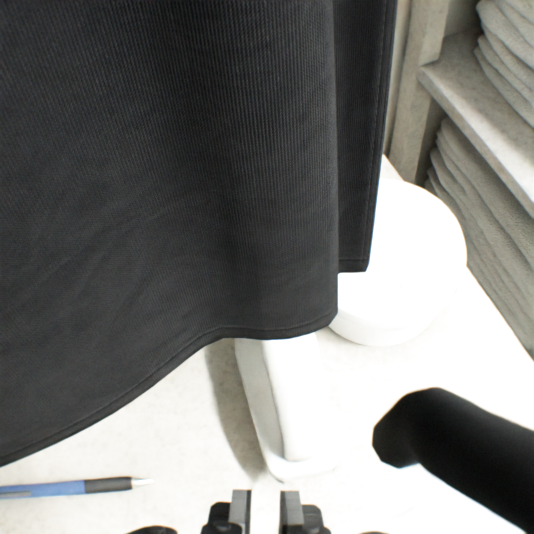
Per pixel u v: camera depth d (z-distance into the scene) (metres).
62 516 0.504
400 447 0.072
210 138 0.243
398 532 0.491
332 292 0.366
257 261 0.313
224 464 0.521
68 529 0.499
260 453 0.525
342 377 0.552
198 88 0.222
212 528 0.206
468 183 0.869
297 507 0.230
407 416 0.065
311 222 0.298
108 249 0.272
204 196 0.275
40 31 0.183
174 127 0.241
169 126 0.240
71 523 0.501
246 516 0.220
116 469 0.521
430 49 0.748
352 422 0.534
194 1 0.190
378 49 0.270
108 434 0.535
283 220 0.287
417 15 0.717
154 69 0.216
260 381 0.513
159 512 0.504
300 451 0.459
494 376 0.547
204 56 0.208
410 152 0.898
